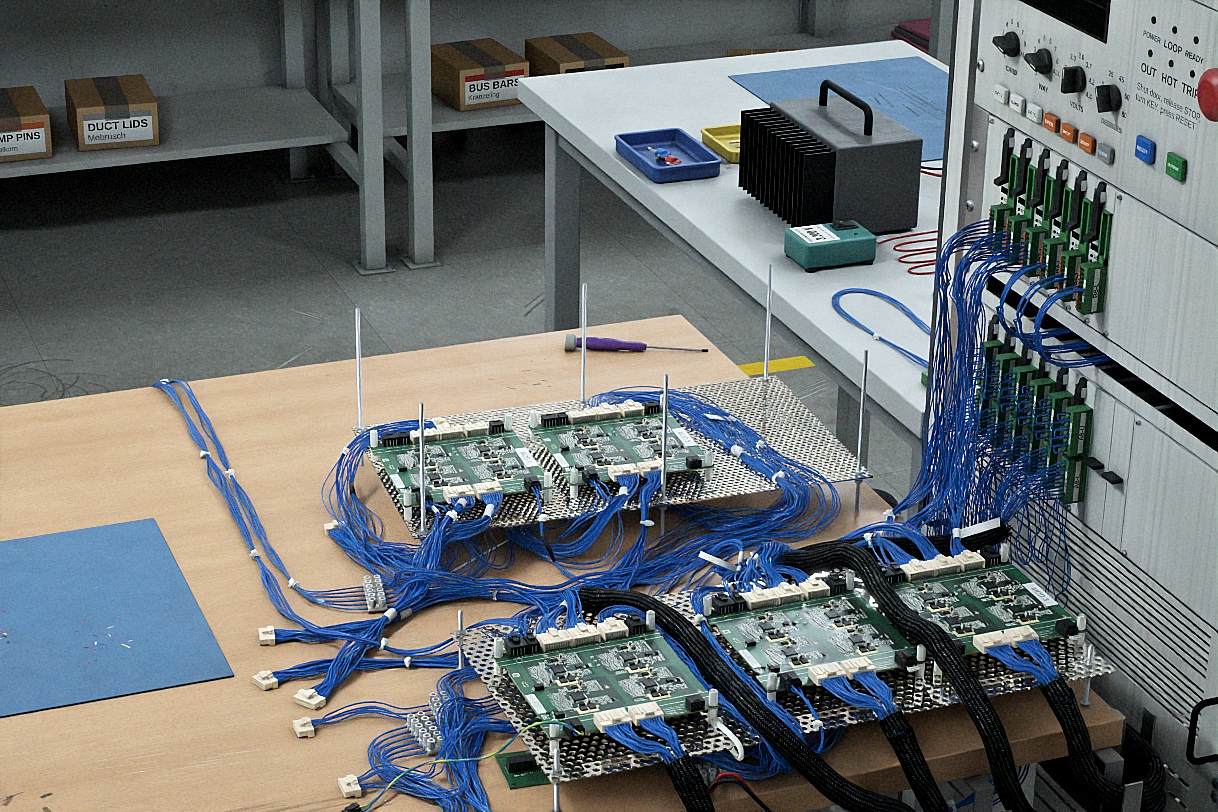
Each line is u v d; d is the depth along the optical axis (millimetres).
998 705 2039
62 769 1935
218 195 5491
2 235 5252
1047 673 1992
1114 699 2236
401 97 5452
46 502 2346
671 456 2334
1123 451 2164
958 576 2132
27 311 4879
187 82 5495
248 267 5106
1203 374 2035
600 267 5131
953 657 1973
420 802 1900
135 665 2074
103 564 2232
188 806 1891
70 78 5398
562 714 1917
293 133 5221
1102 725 2018
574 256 3634
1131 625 2191
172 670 2068
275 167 5664
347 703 2028
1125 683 2214
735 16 5915
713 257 3000
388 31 5618
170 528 2301
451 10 5653
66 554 2249
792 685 1955
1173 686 2142
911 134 2995
